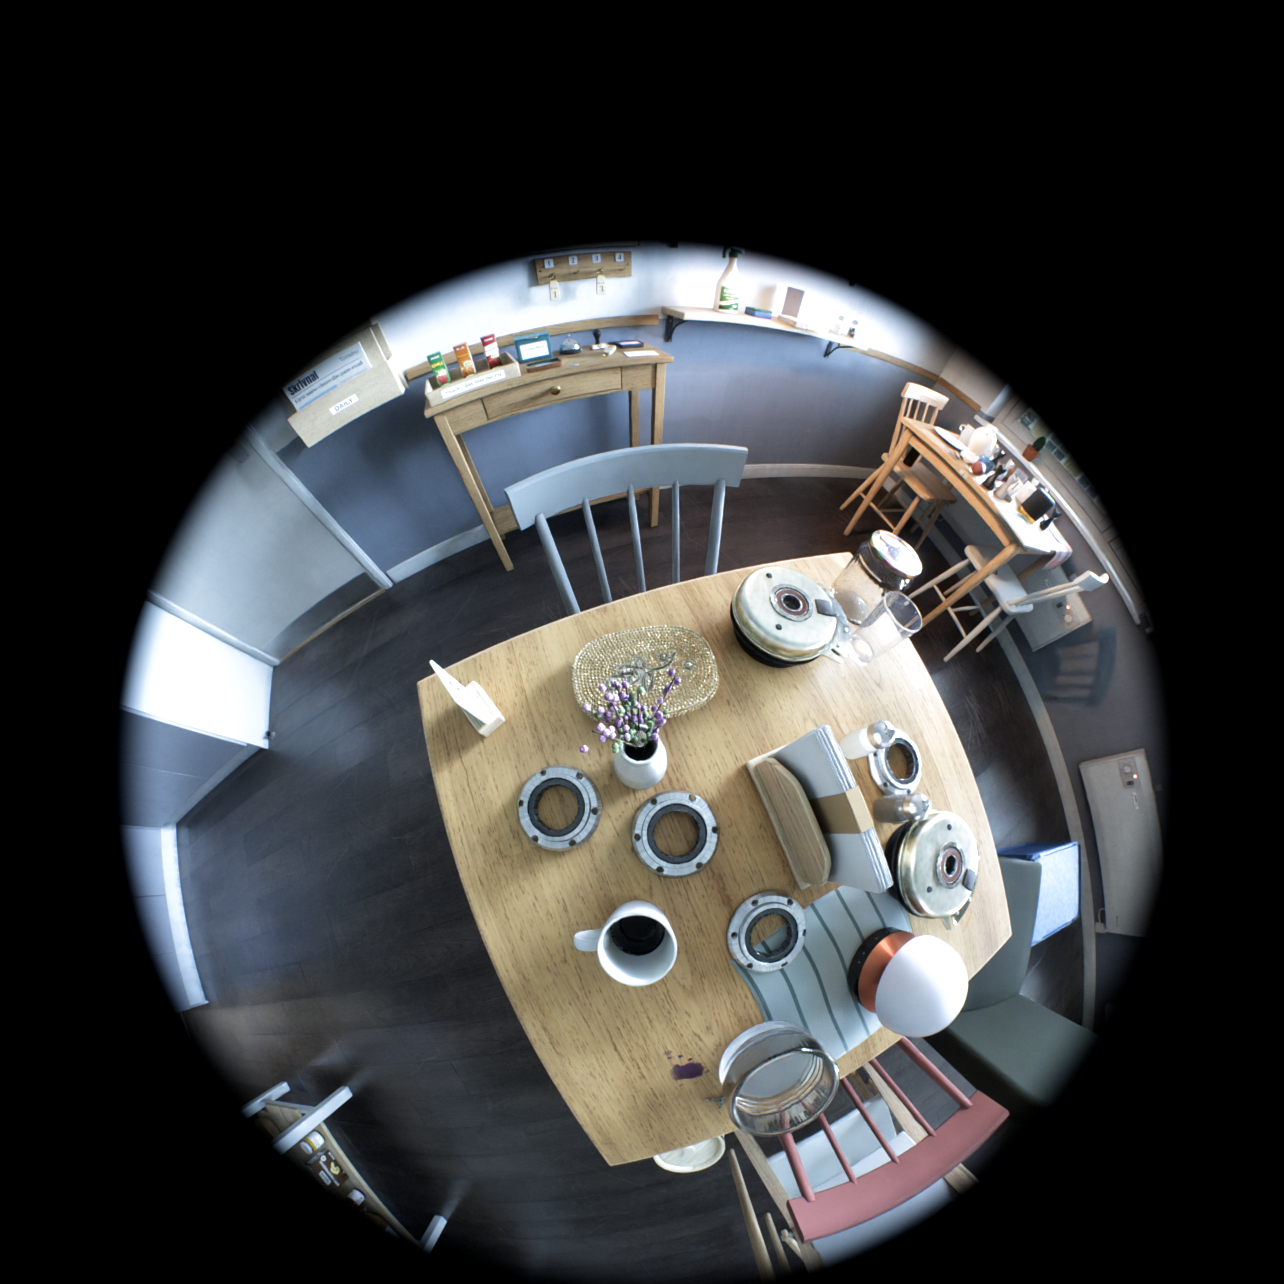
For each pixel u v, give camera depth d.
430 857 1.063
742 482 1.465
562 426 0.937
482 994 0.973
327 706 1.170
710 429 1.123
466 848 0.365
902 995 0.241
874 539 0.313
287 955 0.934
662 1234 0.705
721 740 0.395
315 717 1.160
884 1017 0.253
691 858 0.354
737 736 0.397
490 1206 0.714
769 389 0.921
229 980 0.852
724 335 0.651
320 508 0.732
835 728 0.402
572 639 0.418
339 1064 0.842
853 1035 0.322
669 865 0.349
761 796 0.376
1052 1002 0.901
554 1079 0.311
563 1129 0.860
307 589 1.000
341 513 0.817
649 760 0.274
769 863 0.369
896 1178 0.202
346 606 1.232
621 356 0.571
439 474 0.916
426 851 1.067
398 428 0.650
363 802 1.093
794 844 0.347
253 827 1.044
